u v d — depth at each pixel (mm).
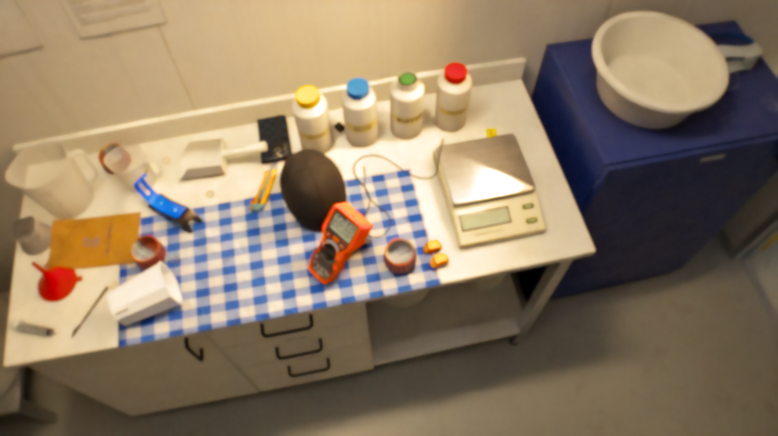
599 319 2264
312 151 1409
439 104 1545
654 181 1532
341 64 1544
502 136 1524
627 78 1571
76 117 1479
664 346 2206
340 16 1402
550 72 1653
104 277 1388
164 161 1568
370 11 1409
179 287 1376
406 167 1562
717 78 1426
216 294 1369
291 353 1698
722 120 1506
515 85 1718
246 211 1487
